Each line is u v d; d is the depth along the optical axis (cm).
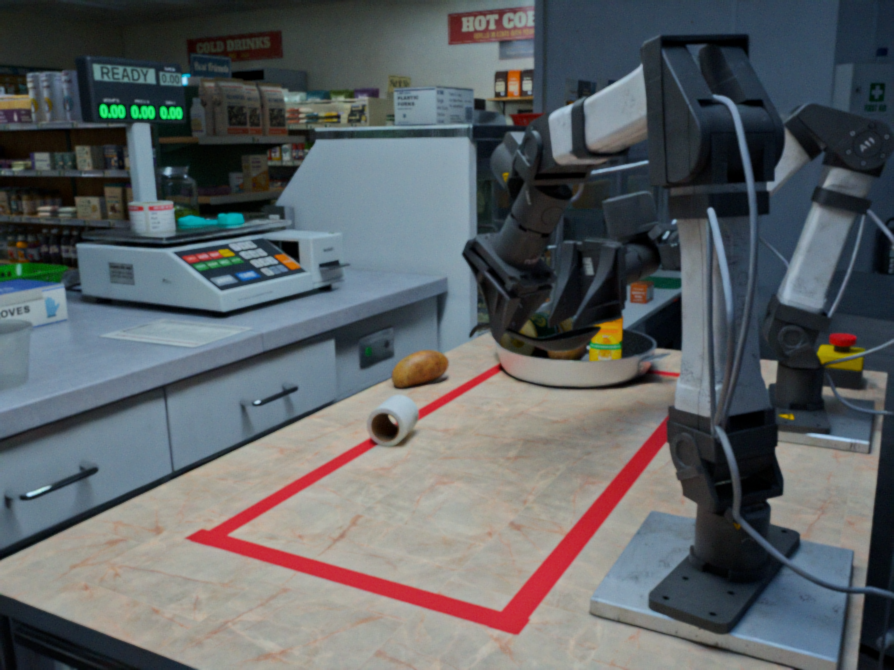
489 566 79.6
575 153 84.9
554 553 81.8
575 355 144.5
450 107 219.7
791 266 113.3
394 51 886.9
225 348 135.1
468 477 100.6
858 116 103.8
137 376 120.1
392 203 203.1
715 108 67.4
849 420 113.9
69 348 132.7
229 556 82.2
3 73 938.1
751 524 70.2
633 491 96.0
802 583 72.6
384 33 888.0
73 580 78.1
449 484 98.7
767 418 71.4
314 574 78.5
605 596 71.0
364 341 174.6
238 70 900.2
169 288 157.1
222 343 134.8
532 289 100.5
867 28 373.8
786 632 65.5
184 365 127.7
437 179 195.6
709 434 70.0
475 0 830.4
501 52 828.3
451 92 219.3
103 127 504.1
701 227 69.1
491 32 827.8
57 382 113.7
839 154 105.3
